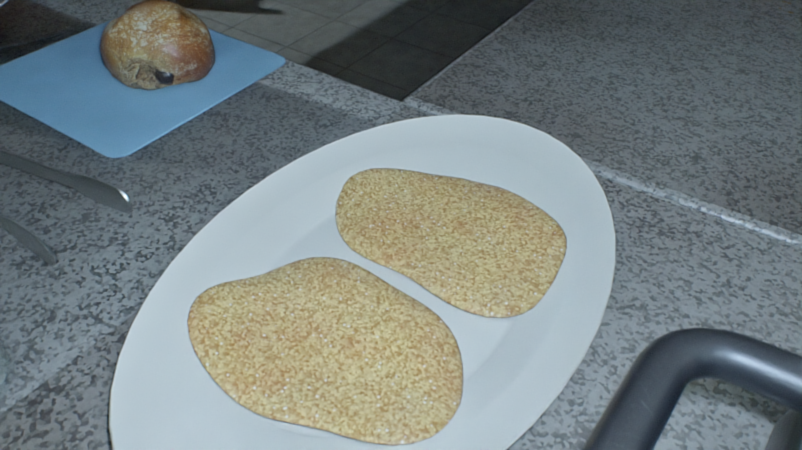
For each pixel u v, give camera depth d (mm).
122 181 514
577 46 680
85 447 347
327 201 476
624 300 422
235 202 453
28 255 454
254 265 428
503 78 632
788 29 704
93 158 537
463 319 401
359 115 585
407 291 418
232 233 435
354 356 372
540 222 447
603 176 518
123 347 360
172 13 600
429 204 472
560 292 401
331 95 610
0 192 504
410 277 421
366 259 439
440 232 449
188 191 505
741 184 510
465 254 432
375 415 340
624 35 698
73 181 489
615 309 417
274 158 537
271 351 375
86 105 593
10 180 515
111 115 581
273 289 410
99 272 441
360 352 374
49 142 553
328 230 461
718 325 407
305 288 410
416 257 431
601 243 425
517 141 512
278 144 551
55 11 741
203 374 362
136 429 326
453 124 528
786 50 670
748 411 363
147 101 599
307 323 390
